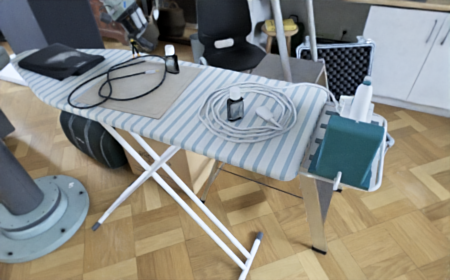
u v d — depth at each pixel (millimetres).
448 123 2040
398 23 1821
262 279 1292
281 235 1448
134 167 1738
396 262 1326
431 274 1280
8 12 2082
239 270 1326
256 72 1109
